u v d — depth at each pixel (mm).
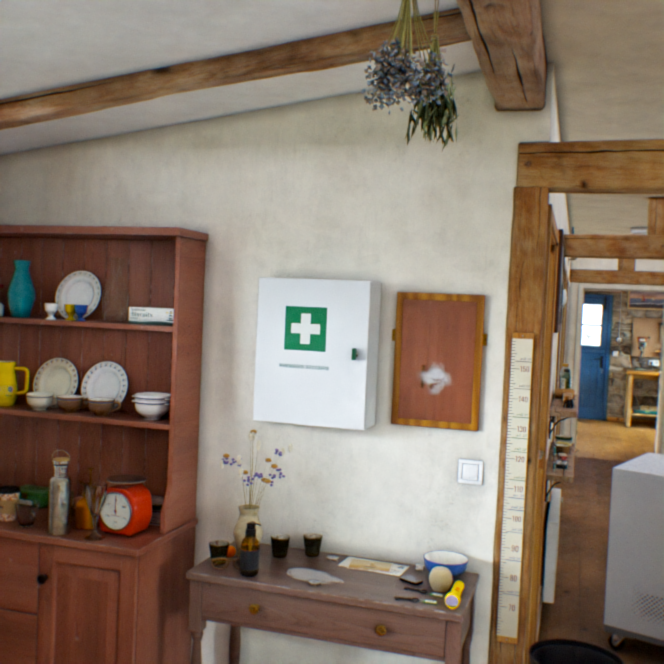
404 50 1445
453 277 2739
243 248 2968
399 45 1481
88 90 2479
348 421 2698
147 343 3067
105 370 3116
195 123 3014
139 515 2768
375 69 1433
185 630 3008
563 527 6406
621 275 9416
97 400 3036
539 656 3539
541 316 2651
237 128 2963
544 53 2502
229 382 2999
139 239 3046
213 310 3011
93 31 2100
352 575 2647
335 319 2703
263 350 2784
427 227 2761
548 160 2630
